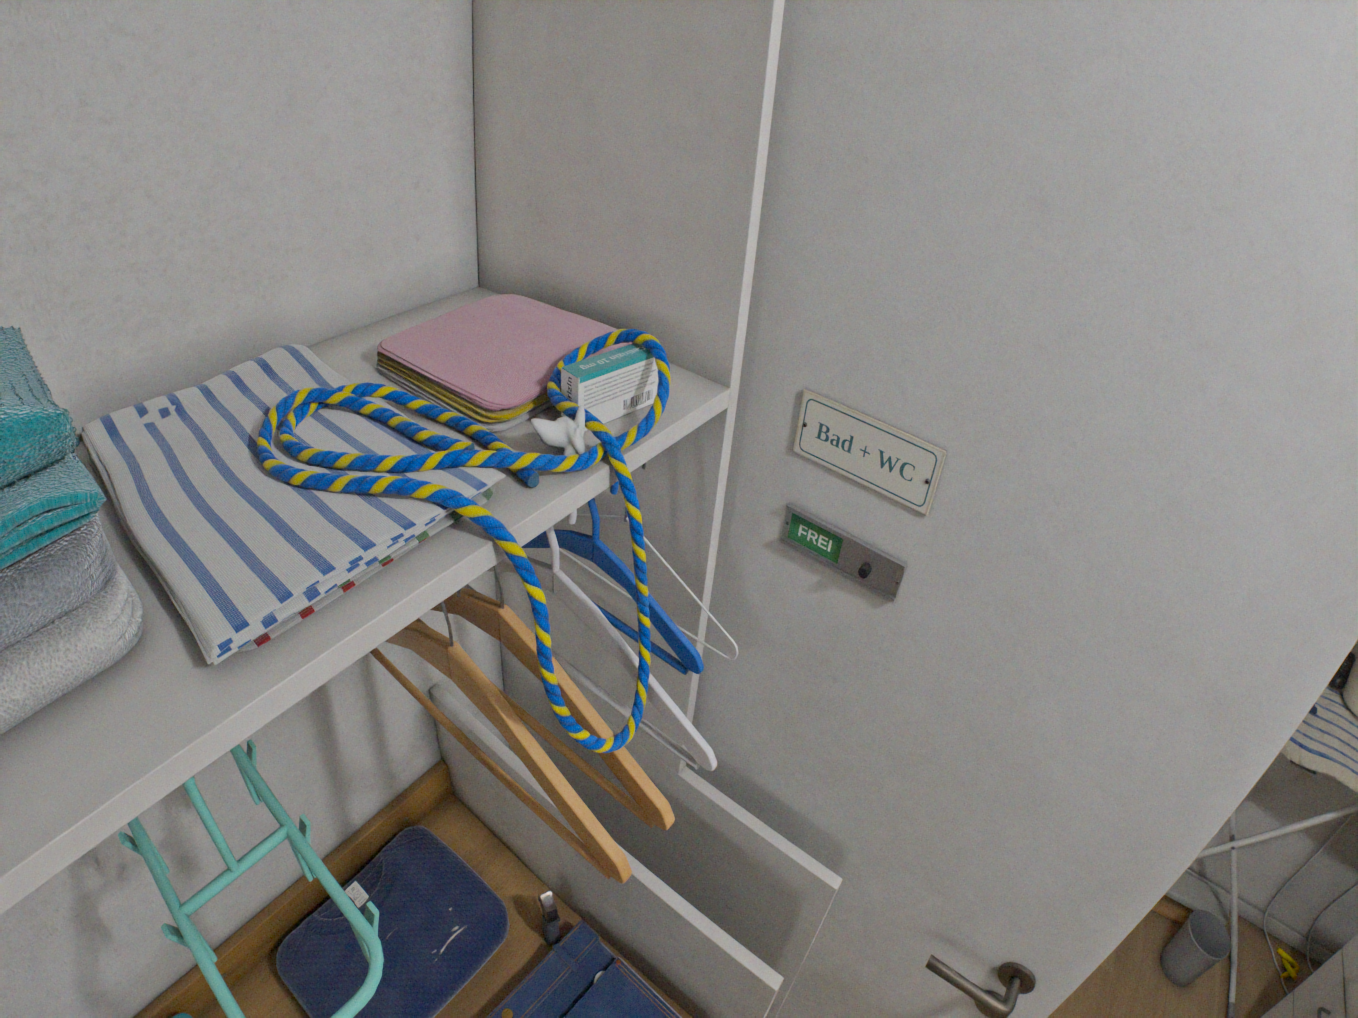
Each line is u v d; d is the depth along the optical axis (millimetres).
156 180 486
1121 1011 1634
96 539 305
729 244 588
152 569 379
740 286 597
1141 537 514
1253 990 1629
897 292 582
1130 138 416
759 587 821
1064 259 480
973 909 781
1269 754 488
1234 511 455
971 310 545
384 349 618
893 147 534
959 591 649
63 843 255
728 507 806
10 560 262
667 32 541
